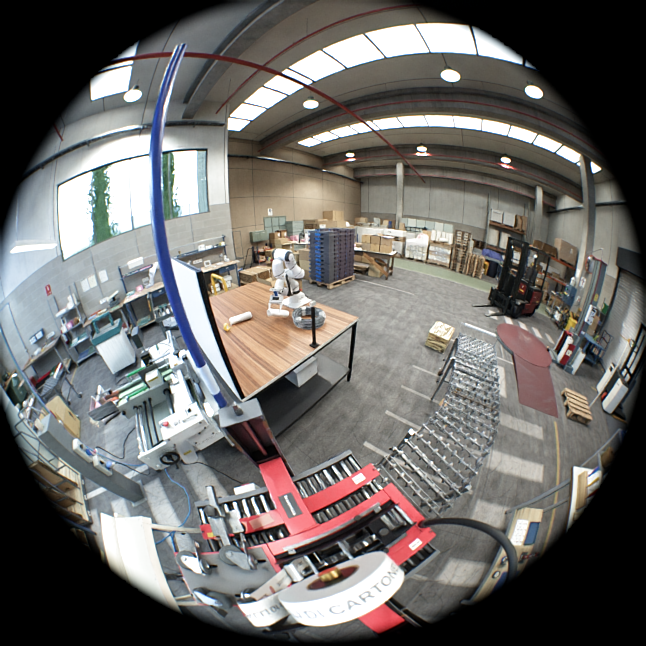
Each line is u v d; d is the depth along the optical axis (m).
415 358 2.548
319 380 2.002
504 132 1.933
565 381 1.238
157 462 0.729
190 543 0.446
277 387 1.910
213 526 0.293
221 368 0.969
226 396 2.008
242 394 0.984
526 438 0.956
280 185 7.971
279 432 1.437
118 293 2.728
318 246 4.743
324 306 2.064
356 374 2.358
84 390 1.379
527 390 1.505
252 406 0.420
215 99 2.260
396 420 1.704
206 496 0.924
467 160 4.566
